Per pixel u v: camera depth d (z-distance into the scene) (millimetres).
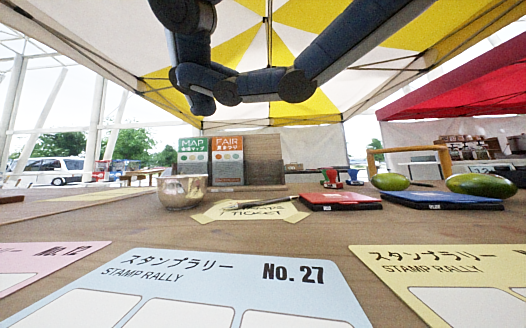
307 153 2846
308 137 2865
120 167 2854
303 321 53
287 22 1490
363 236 117
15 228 157
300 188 385
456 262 82
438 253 91
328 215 169
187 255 97
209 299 63
